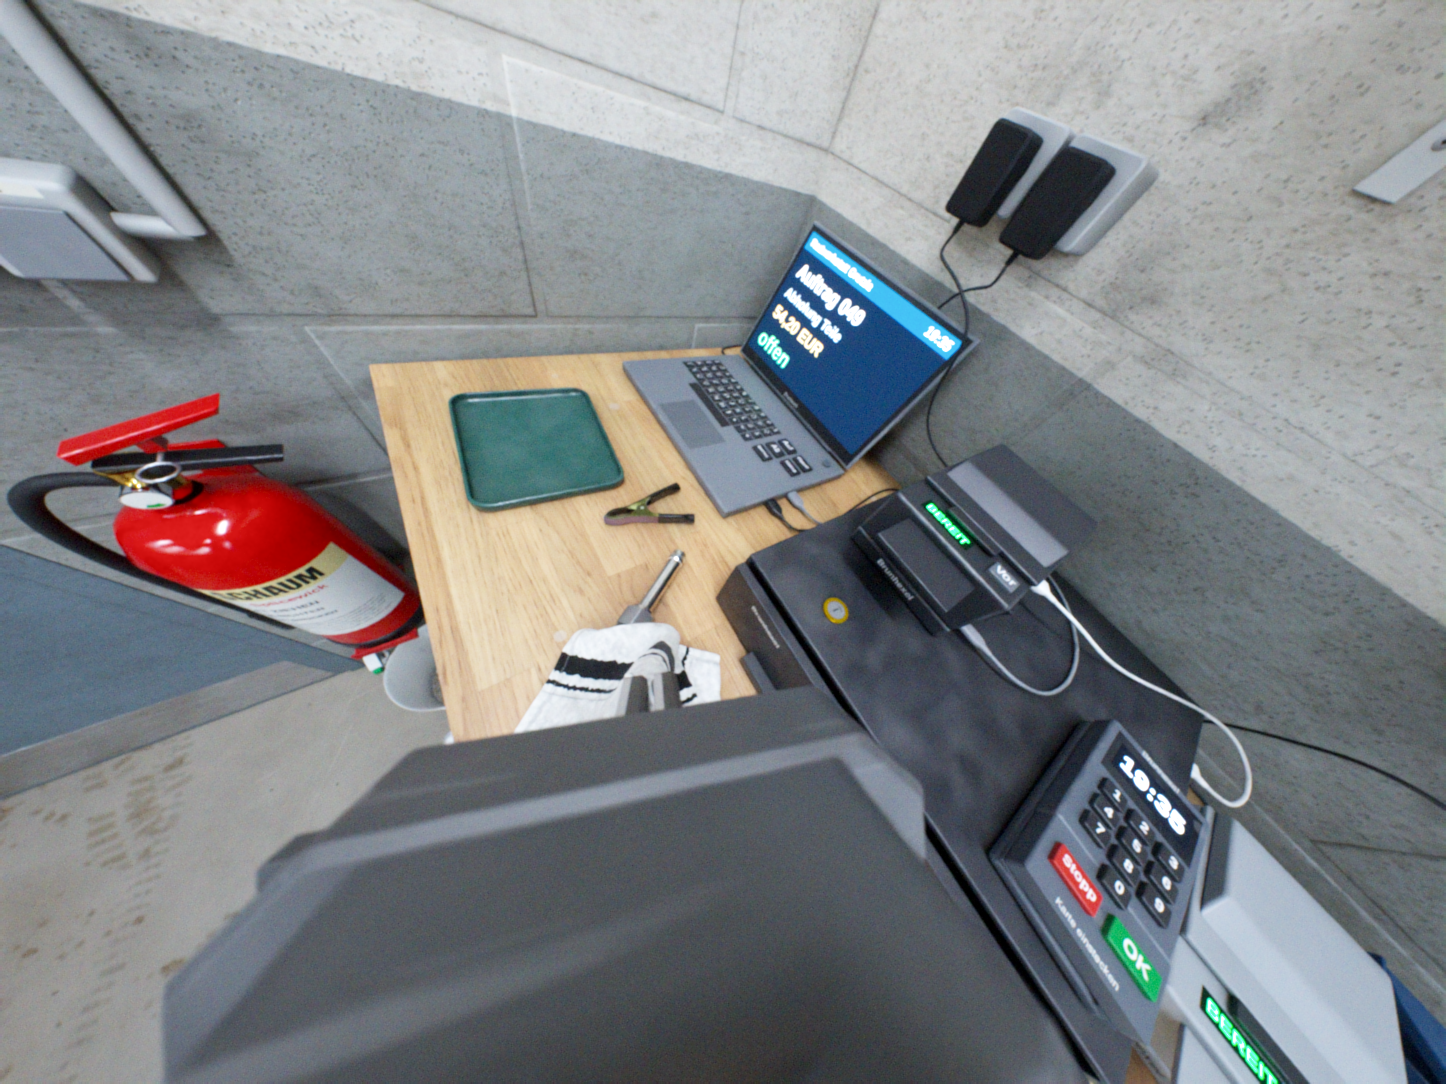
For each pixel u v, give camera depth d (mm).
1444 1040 275
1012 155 306
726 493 441
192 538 362
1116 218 316
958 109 384
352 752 870
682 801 57
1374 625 284
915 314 440
